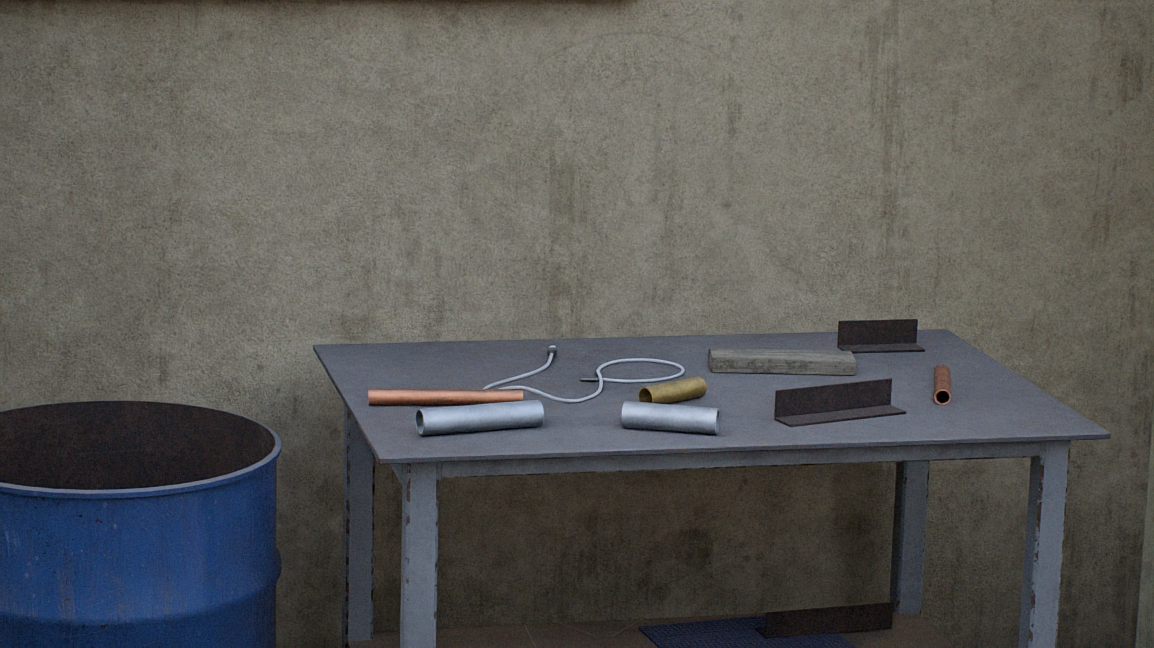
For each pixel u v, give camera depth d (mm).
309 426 3994
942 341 4026
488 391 3578
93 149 3836
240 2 3836
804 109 4057
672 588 4179
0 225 3830
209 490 3436
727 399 3655
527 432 3462
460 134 3948
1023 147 4148
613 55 3973
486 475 3394
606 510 4127
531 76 3953
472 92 3939
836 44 4046
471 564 4097
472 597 4109
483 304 4012
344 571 3924
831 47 4045
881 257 4136
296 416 3986
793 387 3729
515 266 4011
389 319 3986
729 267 4085
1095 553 4327
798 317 4127
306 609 4055
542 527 4110
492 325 4023
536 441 3421
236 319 3935
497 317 4022
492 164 3969
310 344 3967
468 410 3441
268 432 3669
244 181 3893
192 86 3847
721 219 4066
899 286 4153
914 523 4091
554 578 4132
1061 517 3584
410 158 3940
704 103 4020
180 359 3929
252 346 3949
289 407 3981
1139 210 4214
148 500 3390
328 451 4009
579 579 4141
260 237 3916
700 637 3981
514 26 3931
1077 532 4312
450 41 3915
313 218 3927
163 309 3908
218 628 3487
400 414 3531
